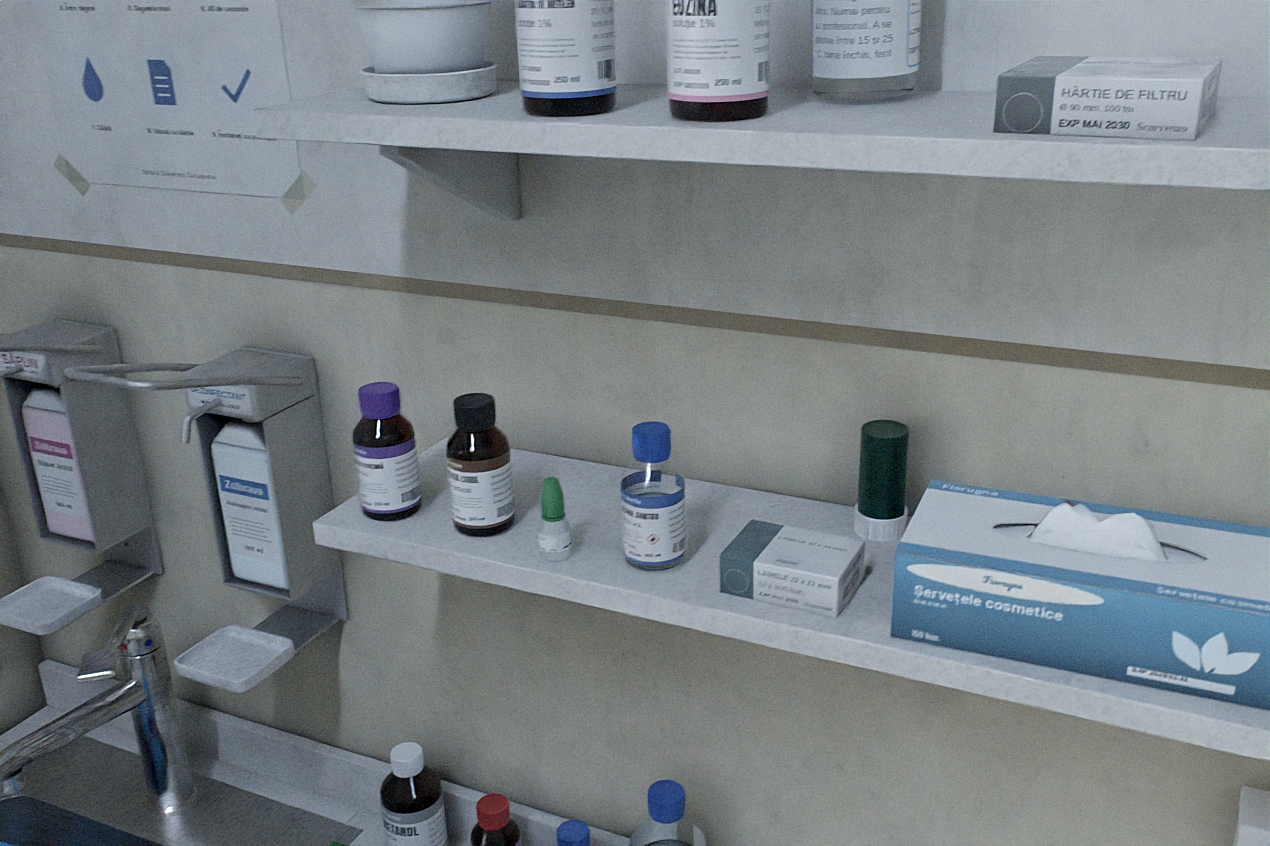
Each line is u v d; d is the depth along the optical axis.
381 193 1.074
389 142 0.817
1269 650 0.699
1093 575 0.737
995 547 0.773
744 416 0.991
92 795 1.393
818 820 1.105
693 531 0.942
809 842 1.118
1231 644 0.706
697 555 0.906
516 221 1.022
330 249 1.121
